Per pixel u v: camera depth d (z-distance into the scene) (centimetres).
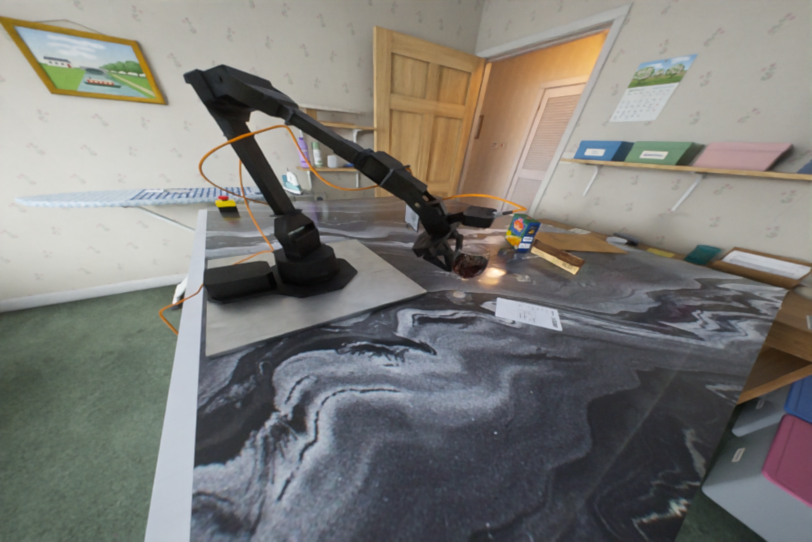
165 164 145.0
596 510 23.2
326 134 35.8
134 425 96.0
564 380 36.3
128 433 93.3
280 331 40.8
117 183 140.3
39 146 119.7
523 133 291.4
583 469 26.1
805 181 95.3
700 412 32.8
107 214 146.3
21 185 124.4
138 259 167.5
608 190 147.3
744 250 108.6
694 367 40.0
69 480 80.0
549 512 22.9
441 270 66.9
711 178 113.9
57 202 109.4
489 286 60.4
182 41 120.9
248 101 32.6
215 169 157.6
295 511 22.0
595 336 45.6
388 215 116.4
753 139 101.7
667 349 43.5
